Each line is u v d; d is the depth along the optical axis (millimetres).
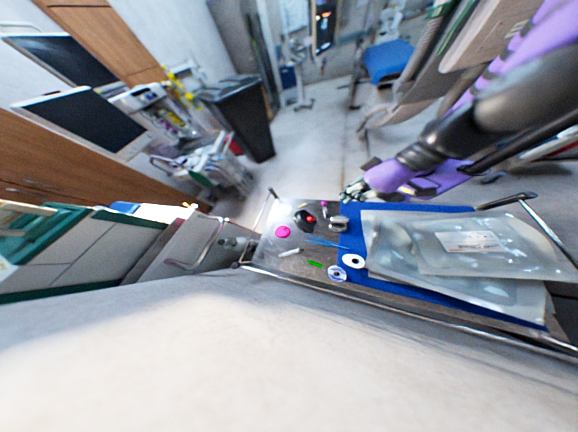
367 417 114
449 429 117
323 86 3977
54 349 119
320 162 1884
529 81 102
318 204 556
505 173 1038
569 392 196
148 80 1334
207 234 562
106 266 315
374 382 149
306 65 3993
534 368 244
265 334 194
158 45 1437
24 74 850
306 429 98
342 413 113
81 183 829
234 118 1401
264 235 531
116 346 133
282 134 2719
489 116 124
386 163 207
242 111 1391
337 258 416
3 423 76
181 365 127
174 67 1600
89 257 290
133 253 359
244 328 198
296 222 494
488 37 573
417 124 1860
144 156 1453
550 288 381
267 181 1922
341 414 112
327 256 427
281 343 182
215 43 2057
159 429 85
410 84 885
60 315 157
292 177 1839
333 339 213
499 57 240
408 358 202
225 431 89
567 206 931
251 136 1709
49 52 640
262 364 144
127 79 1202
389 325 307
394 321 336
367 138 1948
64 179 774
